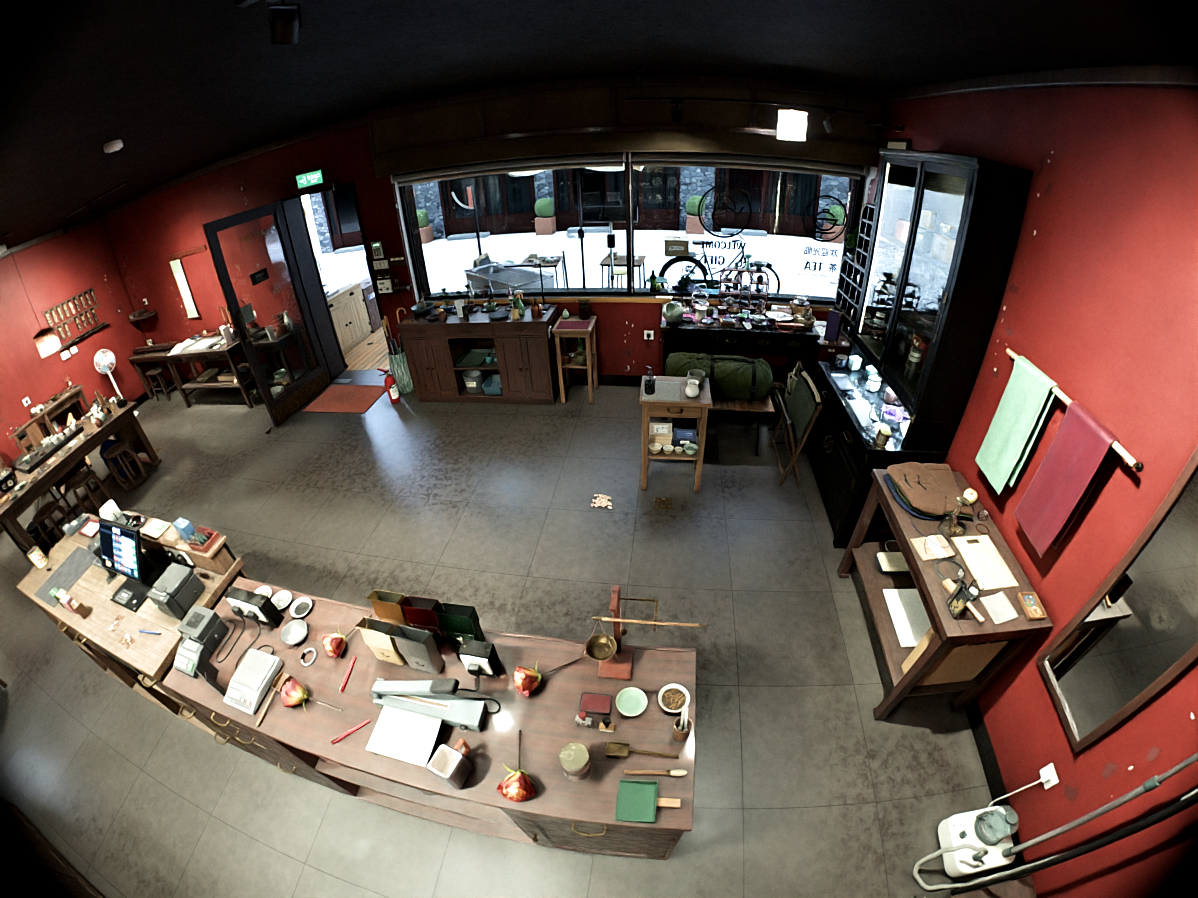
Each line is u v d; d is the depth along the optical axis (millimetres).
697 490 3261
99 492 3362
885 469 2175
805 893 1257
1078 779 969
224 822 1371
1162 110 690
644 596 2561
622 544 2898
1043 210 1384
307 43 1179
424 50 1655
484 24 1414
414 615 1345
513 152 3290
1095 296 1171
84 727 1529
